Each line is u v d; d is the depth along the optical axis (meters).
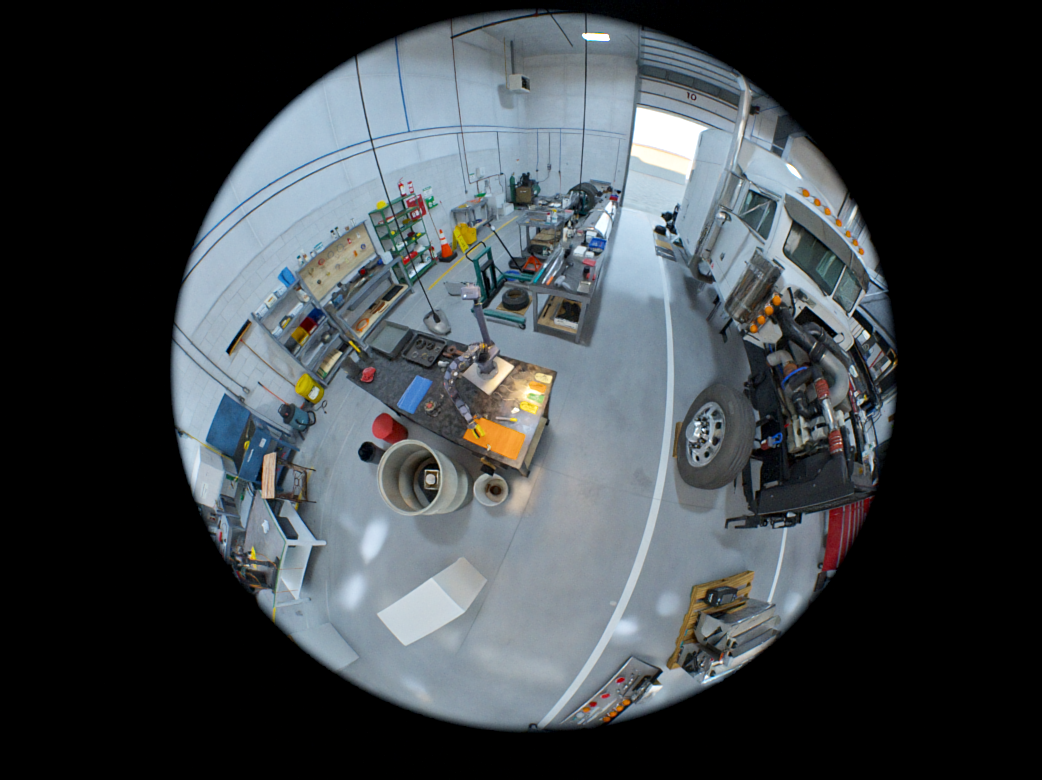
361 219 2.592
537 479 2.107
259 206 0.771
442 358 1.733
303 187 1.269
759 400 1.546
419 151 2.780
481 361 1.447
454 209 4.564
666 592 1.266
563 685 0.645
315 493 1.783
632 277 4.045
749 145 0.853
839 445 0.432
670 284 3.980
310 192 1.431
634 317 3.371
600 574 1.509
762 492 1.048
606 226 3.677
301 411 2.185
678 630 0.912
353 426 2.388
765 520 0.969
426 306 3.655
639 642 0.931
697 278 2.832
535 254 4.151
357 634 0.744
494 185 5.748
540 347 3.043
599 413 2.492
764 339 1.524
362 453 1.928
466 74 1.938
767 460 1.167
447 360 1.721
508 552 1.684
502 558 1.646
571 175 6.818
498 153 5.017
